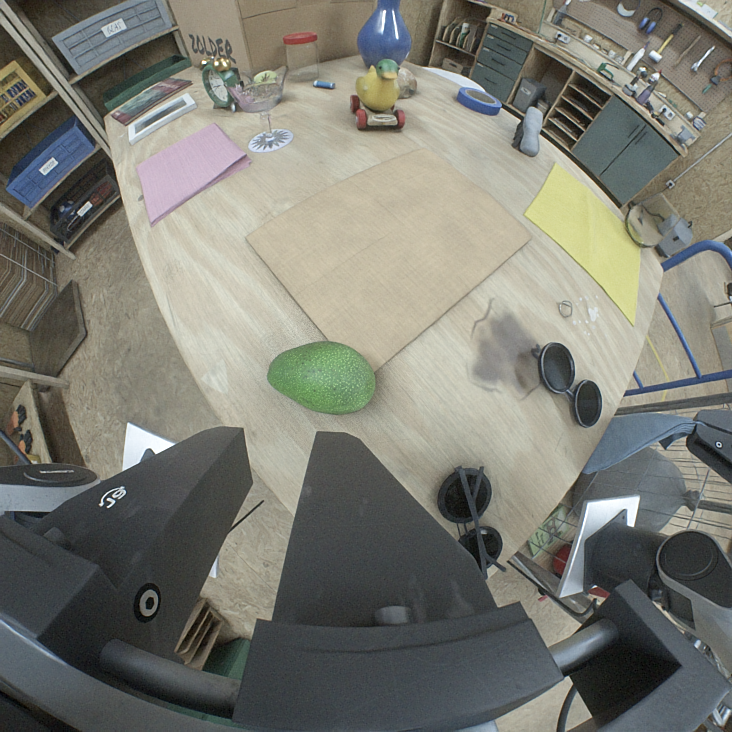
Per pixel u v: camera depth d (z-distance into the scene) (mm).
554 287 283
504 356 258
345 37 363
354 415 238
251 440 227
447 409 244
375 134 325
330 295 255
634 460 655
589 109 1257
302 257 262
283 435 230
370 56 353
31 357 994
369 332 249
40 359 931
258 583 900
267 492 1007
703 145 740
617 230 332
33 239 938
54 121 563
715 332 1437
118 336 1092
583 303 283
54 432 922
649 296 307
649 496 518
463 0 1109
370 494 59
